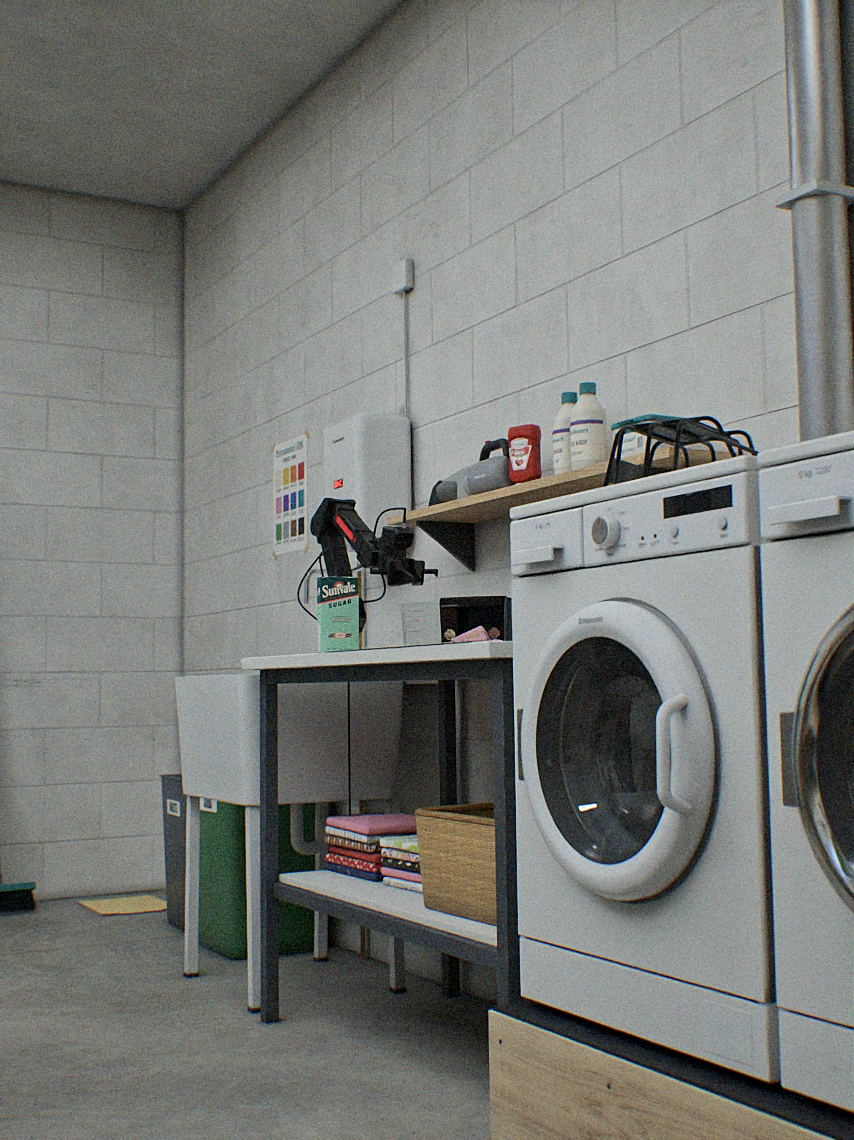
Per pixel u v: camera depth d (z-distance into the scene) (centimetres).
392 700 372.1
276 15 421.4
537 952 226.2
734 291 280.3
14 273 554.4
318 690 361.4
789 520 173.7
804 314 246.9
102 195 572.0
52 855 542.2
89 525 560.7
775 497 179.7
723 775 187.5
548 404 339.0
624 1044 204.6
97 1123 259.3
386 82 423.6
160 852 563.5
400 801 400.8
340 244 449.6
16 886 507.3
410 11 410.9
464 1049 308.6
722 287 283.6
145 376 577.8
